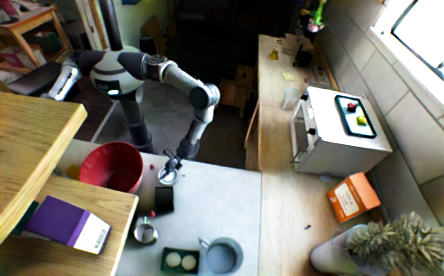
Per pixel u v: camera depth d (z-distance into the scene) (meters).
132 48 0.795
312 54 1.820
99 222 0.374
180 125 2.330
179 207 0.888
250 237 0.833
